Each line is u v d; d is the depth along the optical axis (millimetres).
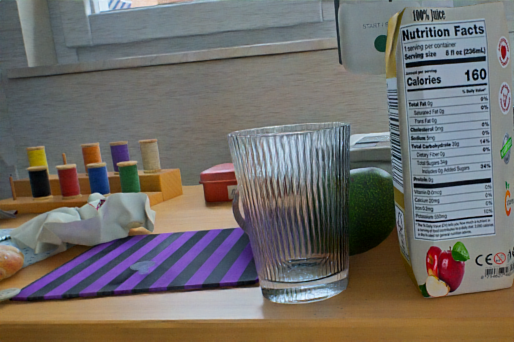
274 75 1058
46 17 1197
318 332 349
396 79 348
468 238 356
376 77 1027
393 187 396
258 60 1058
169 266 477
